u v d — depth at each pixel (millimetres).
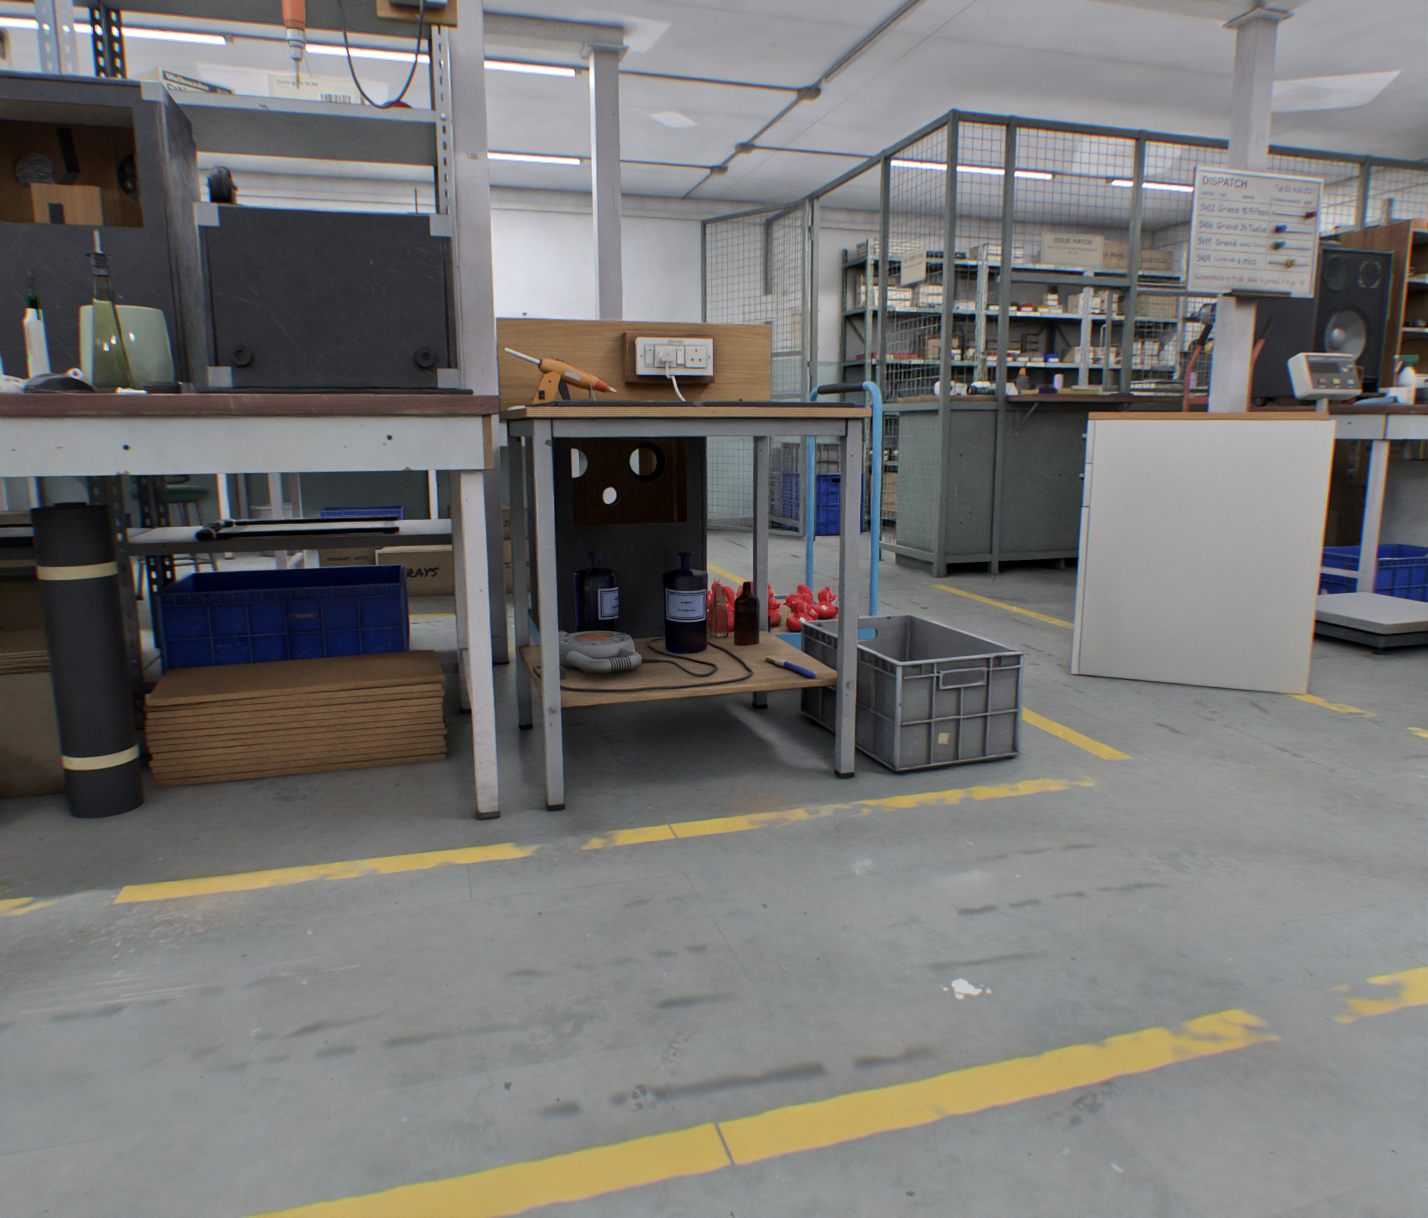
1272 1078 1124
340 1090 1114
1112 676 2952
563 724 2515
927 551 5153
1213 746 2314
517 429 2146
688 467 2597
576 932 1472
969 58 4209
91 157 2070
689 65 4295
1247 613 2771
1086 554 2943
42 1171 984
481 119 2863
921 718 2141
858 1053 1181
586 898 1580
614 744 2355
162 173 1890
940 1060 1166
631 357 2374
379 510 6119
